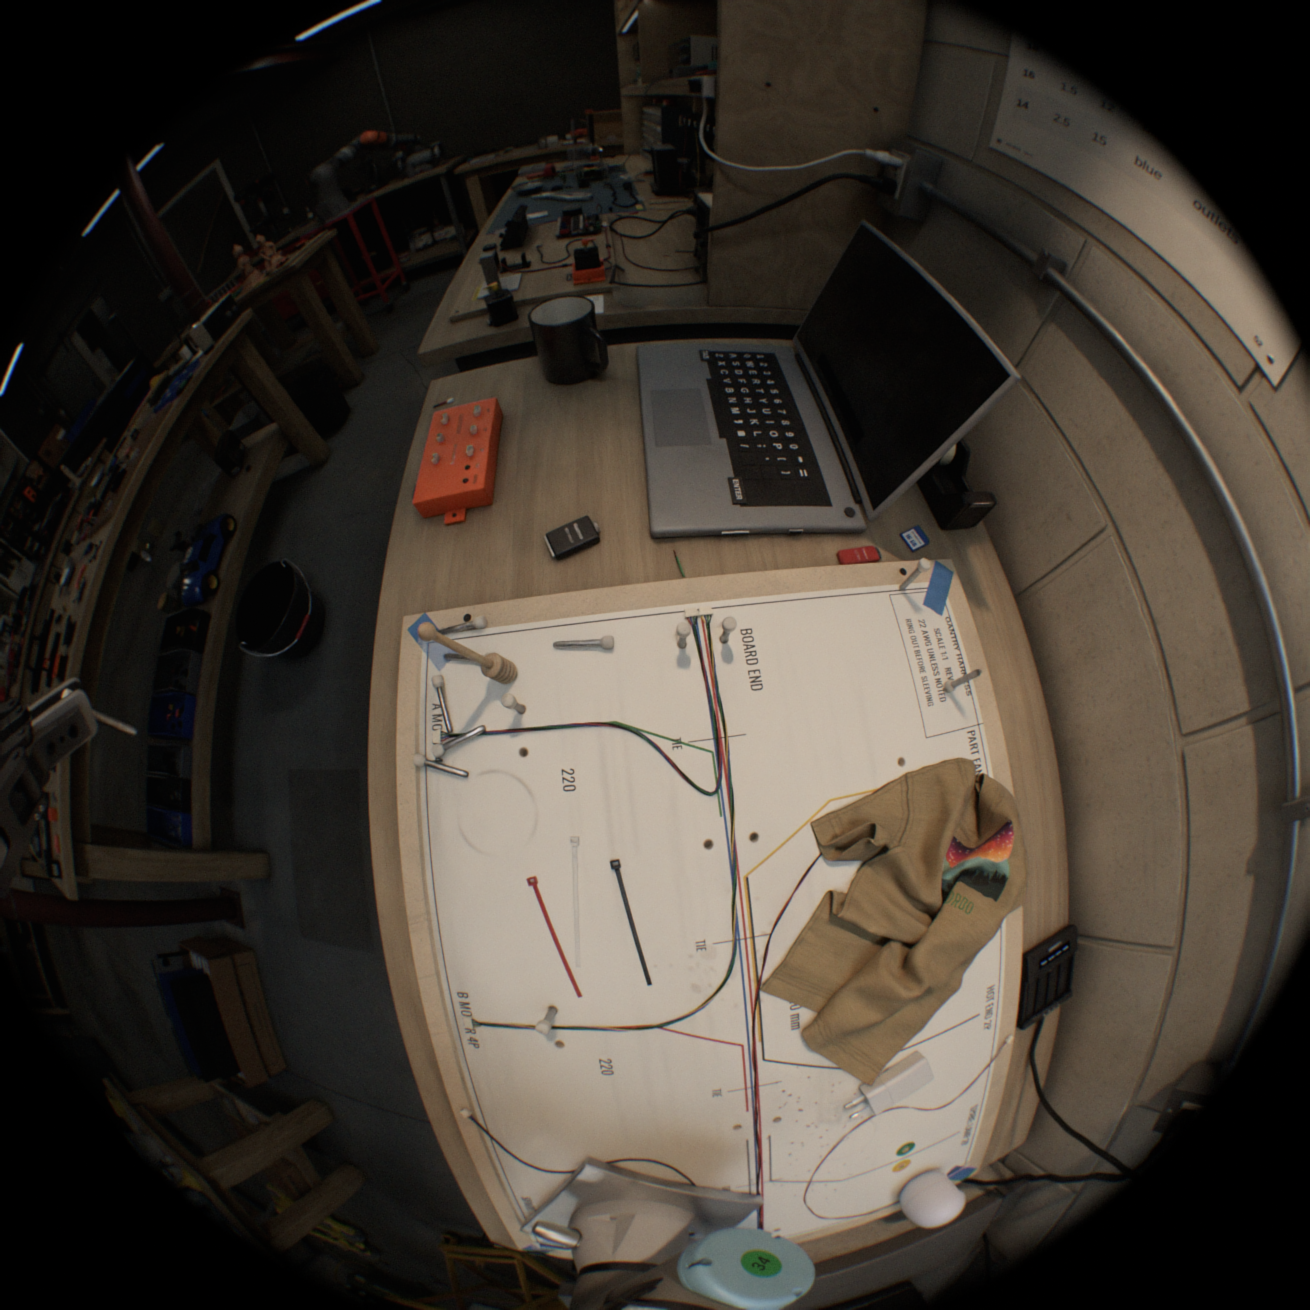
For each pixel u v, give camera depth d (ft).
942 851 0.890
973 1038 0.749
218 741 3.989
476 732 1.110
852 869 0.986
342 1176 1.596
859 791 1.053
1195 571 0.505
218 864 2.724
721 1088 0.785
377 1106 2.502
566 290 1.915
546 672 1.184
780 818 1.041
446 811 1.064
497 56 2.711
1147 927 0.532
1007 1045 0.708
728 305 1.859
